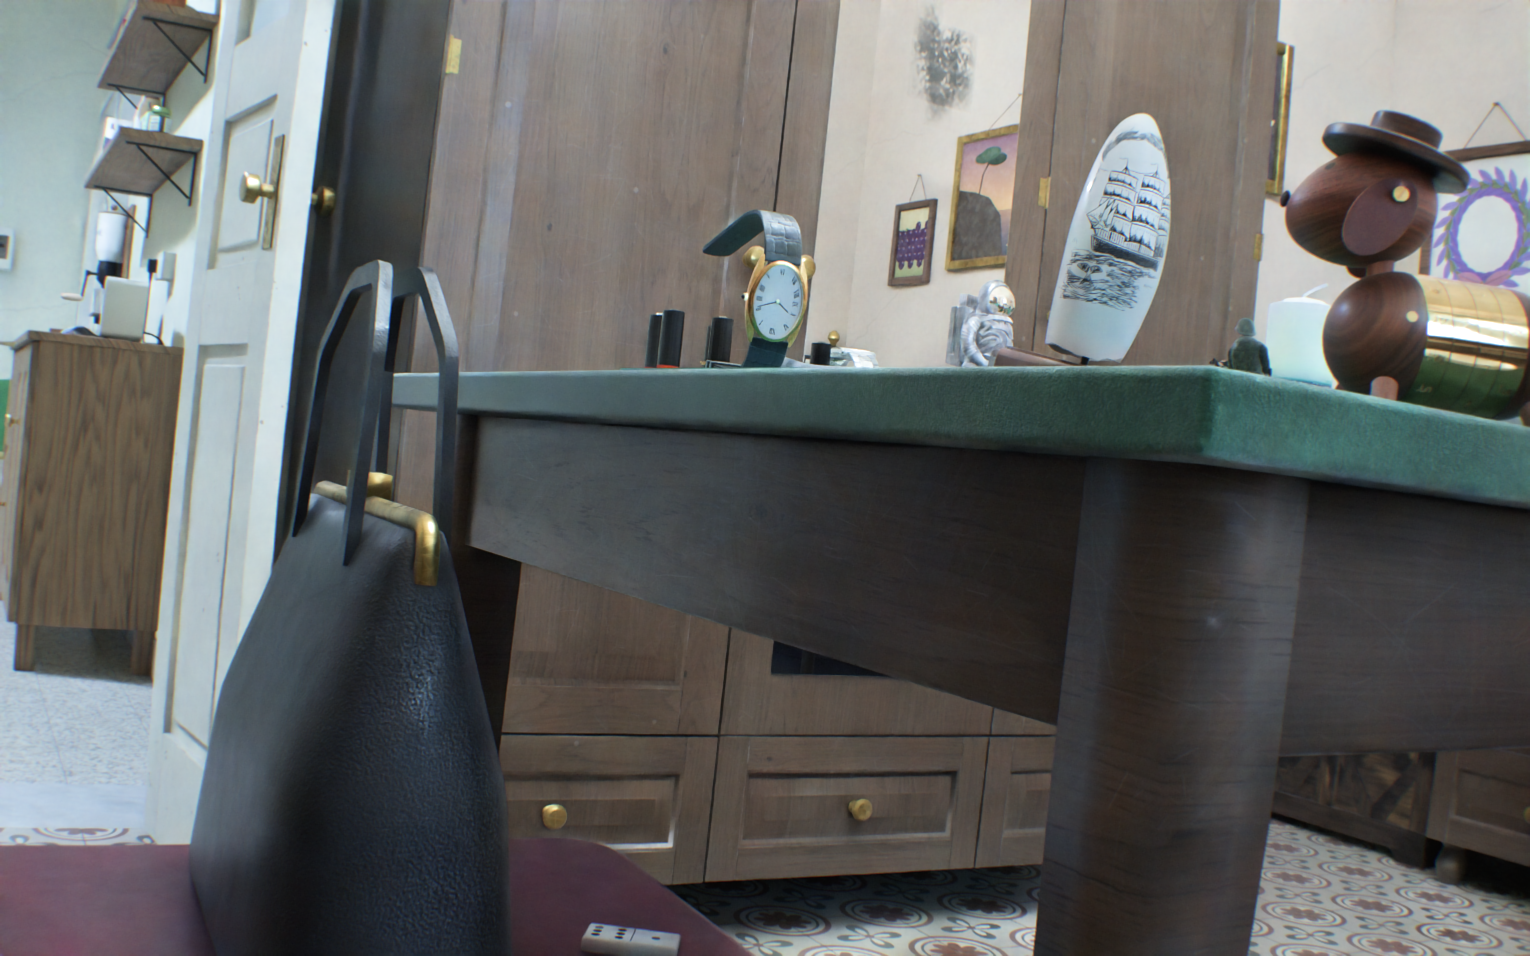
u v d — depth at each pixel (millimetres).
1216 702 449
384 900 571
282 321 2031
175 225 4228
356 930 567
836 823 2264
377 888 570
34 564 3643
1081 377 435
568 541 870
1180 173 2522
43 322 7392
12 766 2708
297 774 583
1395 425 429
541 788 2027
